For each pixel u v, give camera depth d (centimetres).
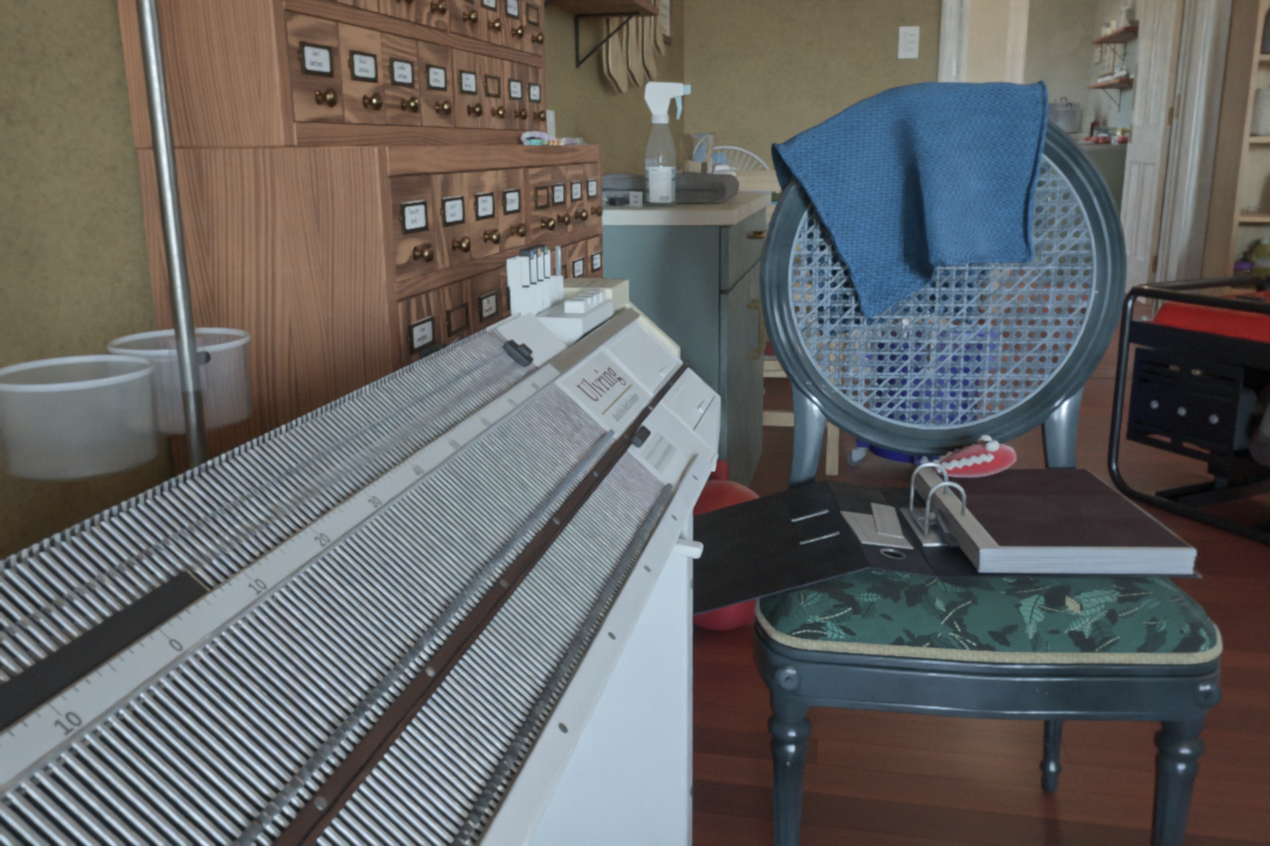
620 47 301.1
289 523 45.2
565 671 50.8
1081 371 146.3
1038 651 109.8
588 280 107.0
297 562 42.7
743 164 441.3
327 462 50.5
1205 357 261.1
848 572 117.7
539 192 157.2
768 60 429.6
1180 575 117.2
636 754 94.5
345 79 120.3
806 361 150.7
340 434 53.3
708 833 148.9
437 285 123.1
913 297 148.2
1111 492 136.6
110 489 111.3
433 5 142.4
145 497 41.6
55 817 29.2
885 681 112.2
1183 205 411.4
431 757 40.7
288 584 42.4
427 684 43.2
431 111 144.2
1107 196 142.2
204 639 36.5
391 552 48.7
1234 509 276.9
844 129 142.5
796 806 120.8
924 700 111.9
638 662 92.3
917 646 111.3
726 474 214.8
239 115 108.7
